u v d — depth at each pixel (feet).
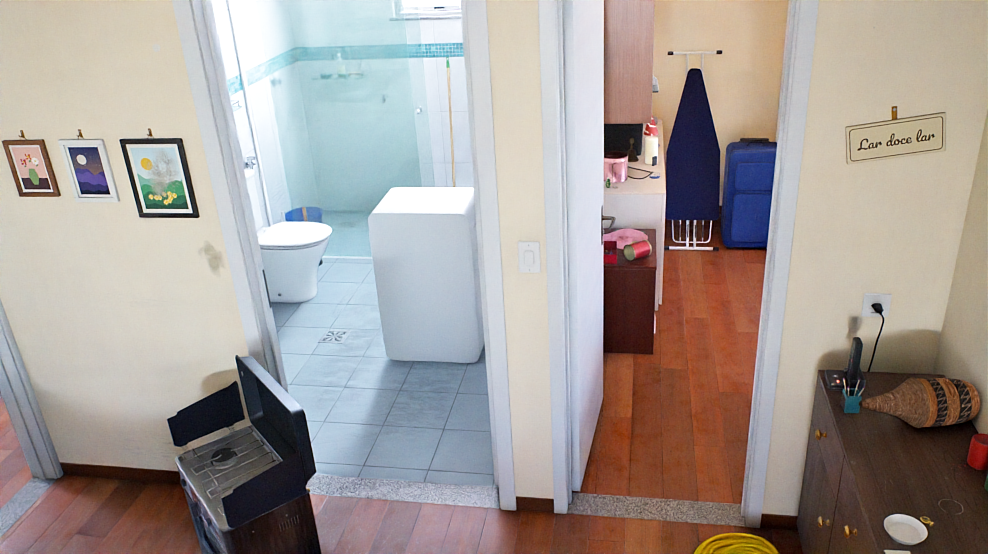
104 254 10.278
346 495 11.408
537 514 10.857
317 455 12.269
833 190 8.357
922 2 7.455
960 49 7.573
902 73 7.752
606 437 12.269
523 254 9.254
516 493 10.851
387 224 13.386
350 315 16.280
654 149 16.061
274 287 16.810
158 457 11.695
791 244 8.657
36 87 9.397
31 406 11.552
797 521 9.820
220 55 9.229
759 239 17.716
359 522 10.908
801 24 7.688
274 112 17.588
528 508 10.905
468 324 13.977
